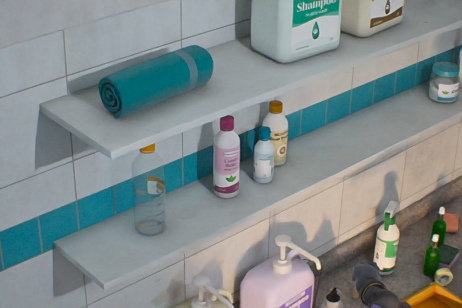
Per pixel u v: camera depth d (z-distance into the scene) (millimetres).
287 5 1875
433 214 2991
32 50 1702
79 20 1763
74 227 1954
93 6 1774
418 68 2648
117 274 1827
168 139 2050
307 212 2537
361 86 2482
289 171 2210
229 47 2026
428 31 2147
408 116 2489
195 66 1781
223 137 2026
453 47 2742
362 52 2016
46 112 1747
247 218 2032
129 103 1680
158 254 1893
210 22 1998
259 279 2298
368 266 2104
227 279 2404
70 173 1888
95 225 1985
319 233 2620
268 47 1953
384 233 2621
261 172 2139
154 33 1899
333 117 2448
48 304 1987
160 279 2217
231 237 2345
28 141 1779
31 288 1933
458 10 2293
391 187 2800
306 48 1957
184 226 1989
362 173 2654
